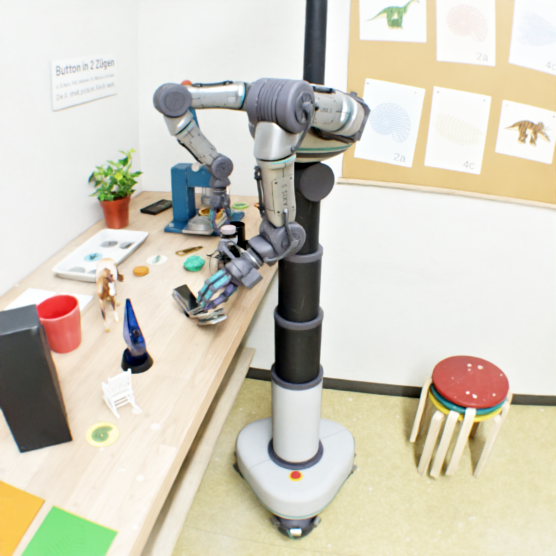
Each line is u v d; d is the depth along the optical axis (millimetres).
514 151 1629
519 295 1898
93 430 738
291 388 1342
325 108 784
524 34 1423
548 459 1810
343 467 1512
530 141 1600
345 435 1634
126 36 1550
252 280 798
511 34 1434
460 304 1959
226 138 1791
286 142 705
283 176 743
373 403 2170
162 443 734
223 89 1107
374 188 1798
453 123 1625
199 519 1544
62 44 1189
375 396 2214
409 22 1483
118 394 775
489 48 1474
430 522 1564
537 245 1789
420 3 1443
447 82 1562
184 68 1681
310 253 1195
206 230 1473
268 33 1583
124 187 1483
